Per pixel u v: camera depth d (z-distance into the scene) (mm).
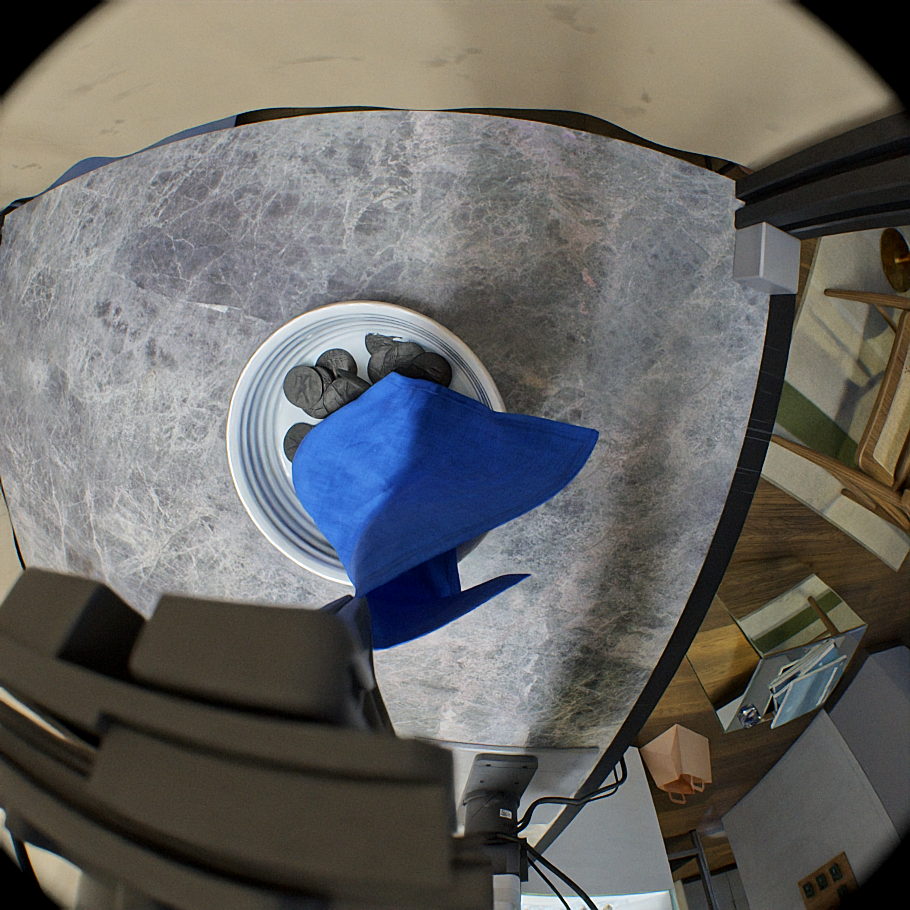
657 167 204
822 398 943
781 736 1503
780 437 959
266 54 130
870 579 1149
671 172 204
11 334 264
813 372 922
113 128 160
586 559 300
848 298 741
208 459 294
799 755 1451
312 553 271
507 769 372
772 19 51
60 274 244
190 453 294
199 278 248
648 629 320
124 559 339
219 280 248
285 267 244
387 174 221
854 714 1174
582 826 938
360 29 115
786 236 178
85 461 306
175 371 272
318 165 219
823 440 985
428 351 255
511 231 230
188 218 232
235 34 106
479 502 188
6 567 346
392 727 109
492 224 229
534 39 123
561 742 378
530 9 99
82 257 240
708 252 221
